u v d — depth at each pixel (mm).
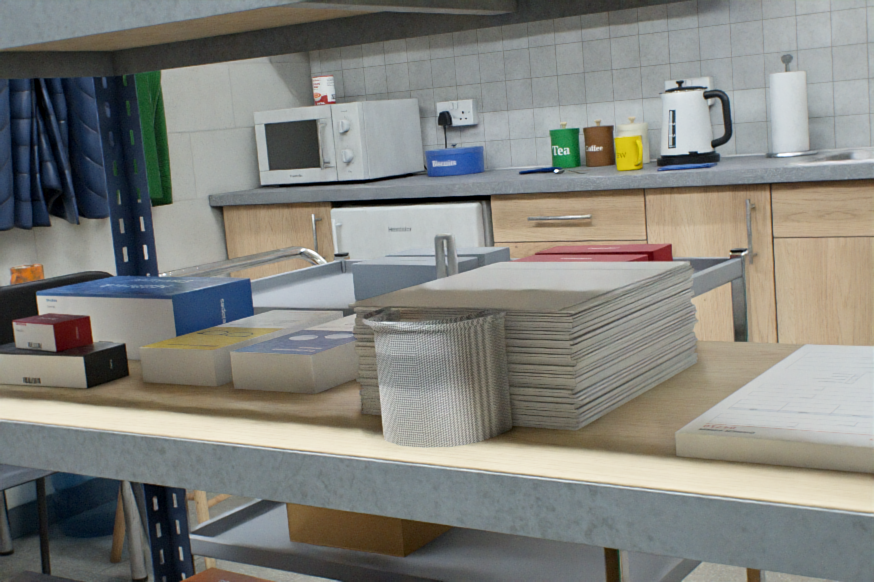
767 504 726
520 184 3523
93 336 1404
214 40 1501
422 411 899
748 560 738
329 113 4110
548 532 815
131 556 3129
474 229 3629
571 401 917
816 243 3117
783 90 3491
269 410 1066
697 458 819
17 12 1025
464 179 3814
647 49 3892
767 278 3203
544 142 4152
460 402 898
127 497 3105
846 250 3078
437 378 894
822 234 3105
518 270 1140
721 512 743
